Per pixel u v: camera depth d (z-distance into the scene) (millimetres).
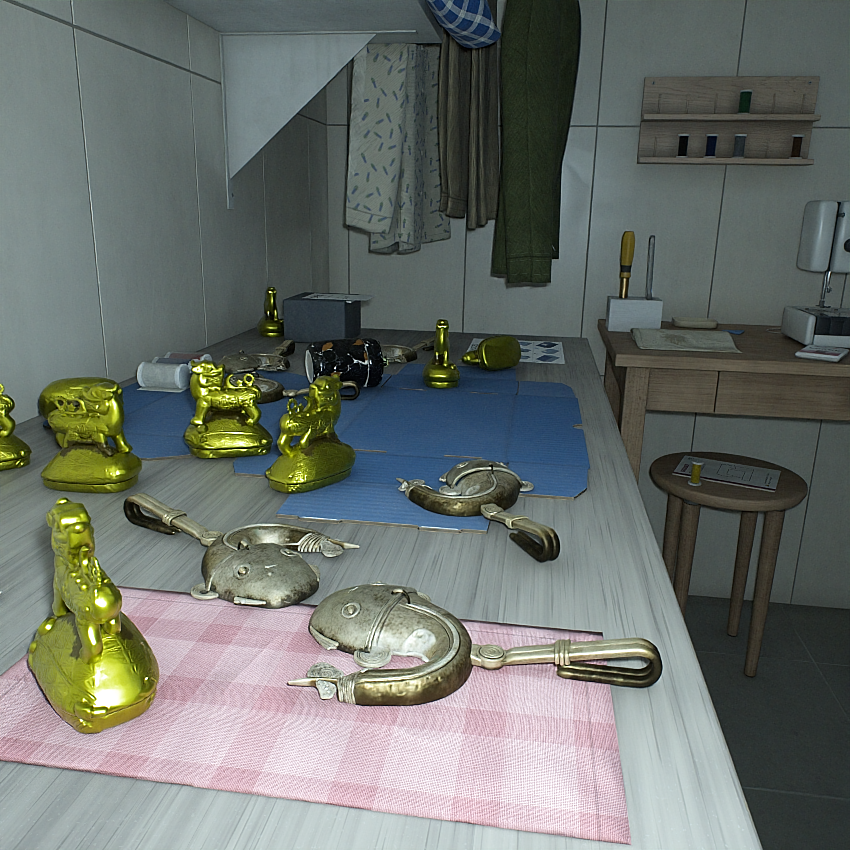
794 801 1359
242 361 1067
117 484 620
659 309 1683
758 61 1715
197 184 1210
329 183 1931
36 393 848
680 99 1745
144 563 502
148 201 1063
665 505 2025
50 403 771
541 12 1219
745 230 1814
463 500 582
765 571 1643
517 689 374
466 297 1956
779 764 1450
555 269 1904
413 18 1134
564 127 1500
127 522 566
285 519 577
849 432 1903
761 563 1647
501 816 297
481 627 429
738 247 1826
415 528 565
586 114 1798
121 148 988
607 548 539
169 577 484
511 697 368
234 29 1229
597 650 376
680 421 1959
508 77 1305
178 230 1156
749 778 1412
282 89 1271
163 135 1093
